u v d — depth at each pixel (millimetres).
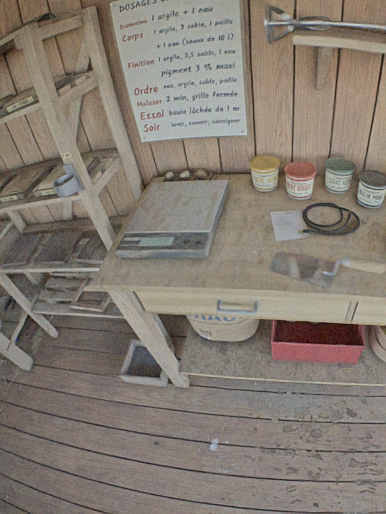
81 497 1221
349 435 1434
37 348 1683
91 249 1188
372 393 1552
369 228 967
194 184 1041
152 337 1132
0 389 1508
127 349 1595
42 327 1626
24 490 1195
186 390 1562
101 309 1455
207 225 906
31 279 1608
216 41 721
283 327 1533
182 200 986
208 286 830
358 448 1397
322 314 935
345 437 1429
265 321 1558
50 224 1350
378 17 635
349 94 873
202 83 843
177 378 1466
